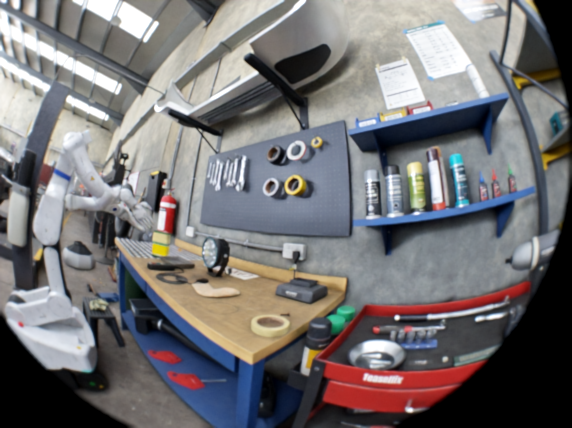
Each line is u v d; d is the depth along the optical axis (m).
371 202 0.683
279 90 1.103
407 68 0.842
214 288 0.713
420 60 0.795
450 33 0.662
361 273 0.709
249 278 0.933
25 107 6.298
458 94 0.620
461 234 0.475
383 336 0.336
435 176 0.500
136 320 0.872
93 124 10.714
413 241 0.615
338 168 0.951
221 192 1.482
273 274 0.958
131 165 4.036
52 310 0.329
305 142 1.135
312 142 1.044
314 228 0.925
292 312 0.520
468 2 0.539
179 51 4.680
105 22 4.075
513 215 0.302
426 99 0.742
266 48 0.896
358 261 0.742
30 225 0.820
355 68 1.077
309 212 0.975
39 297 0.349
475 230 0.432
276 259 1.017
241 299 0.624
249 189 1.303
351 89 1.057
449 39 0.668
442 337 0.200
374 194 0.686
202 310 0.477
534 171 0.246
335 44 0.911
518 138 0.345
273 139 1.308
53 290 0.406
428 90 0.741
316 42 0.864
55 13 2.840
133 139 4.850
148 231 2.290
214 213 1.459
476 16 0.511
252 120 1.551
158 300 0.650
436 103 0.701
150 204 2.220
